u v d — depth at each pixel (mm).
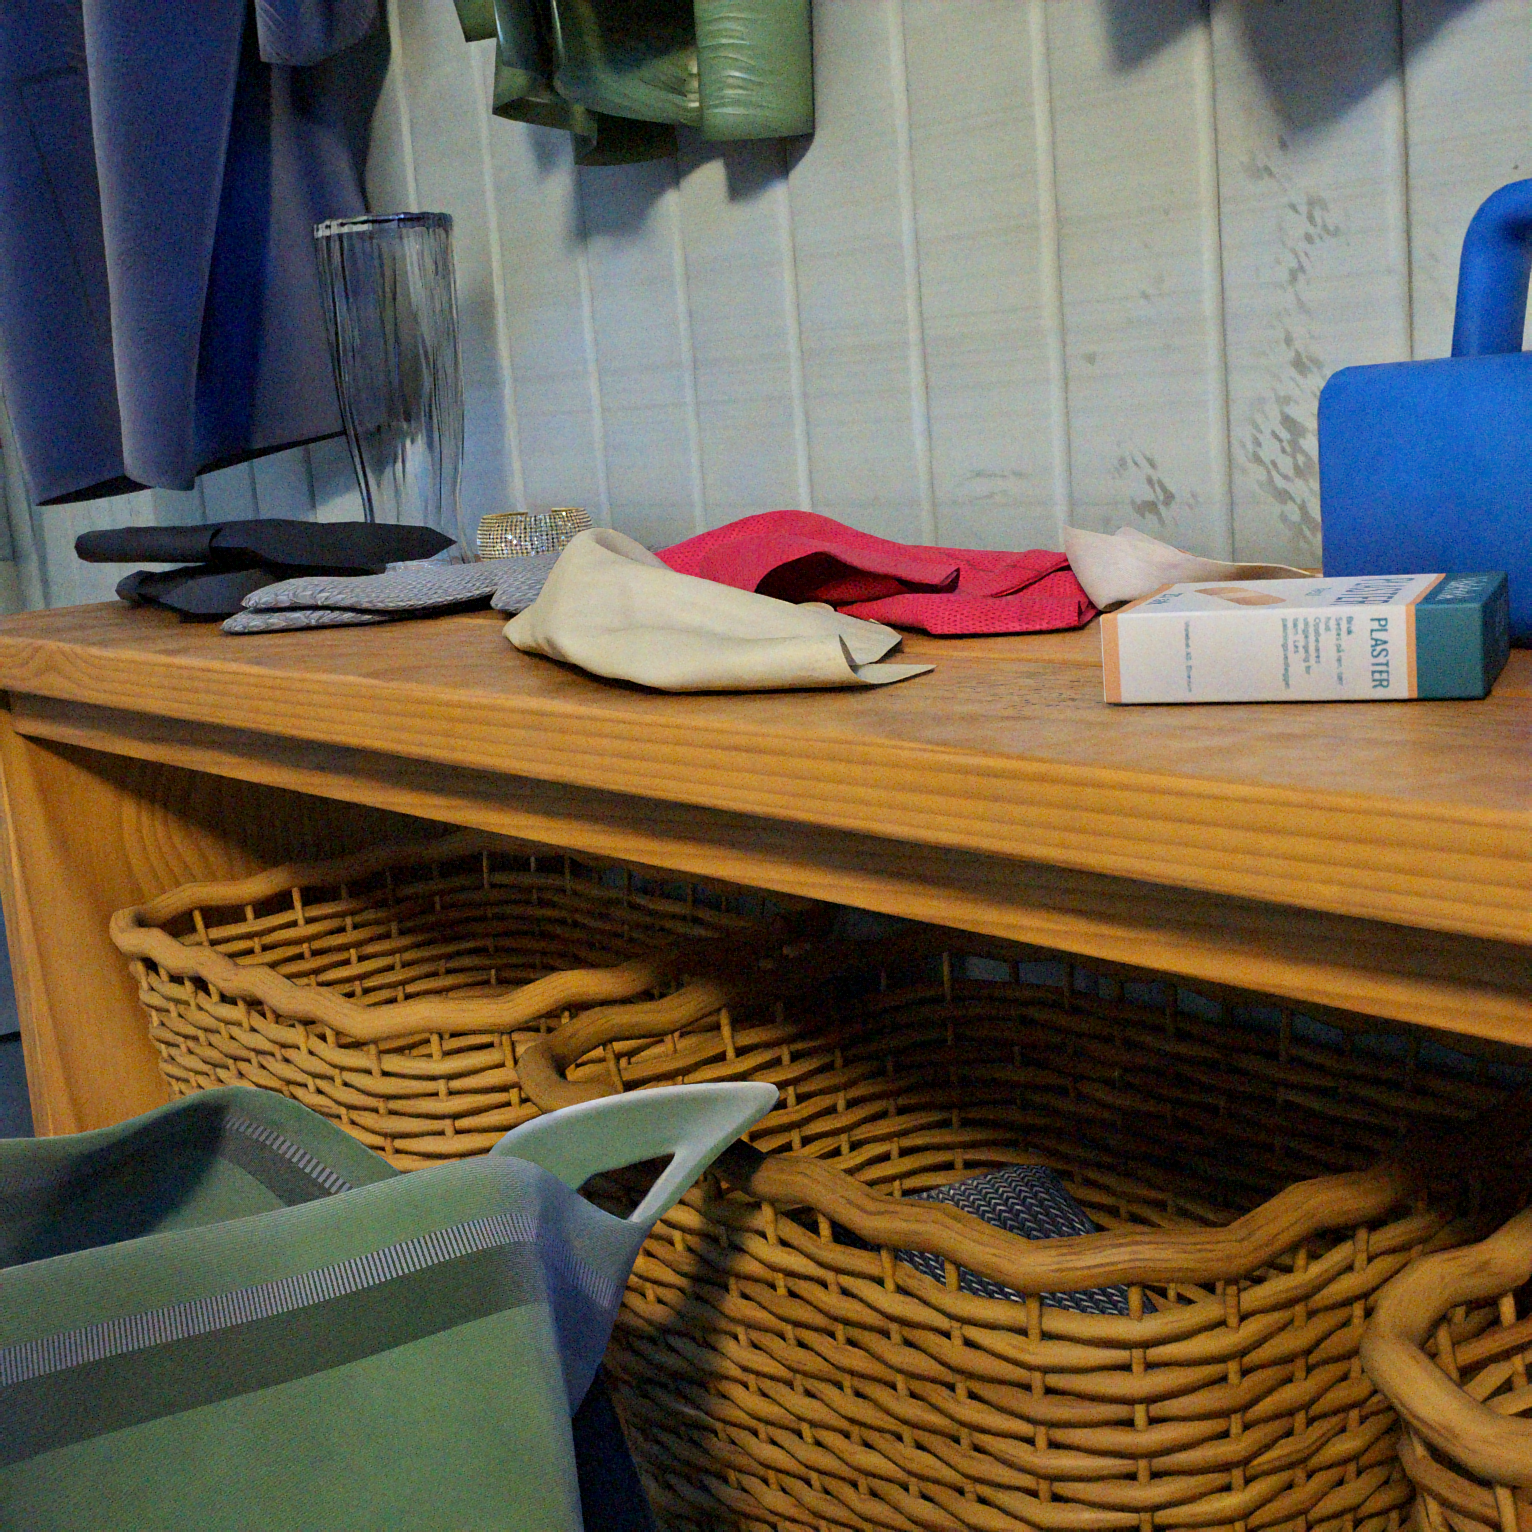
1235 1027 1022
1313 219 914
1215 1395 672
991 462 1083
